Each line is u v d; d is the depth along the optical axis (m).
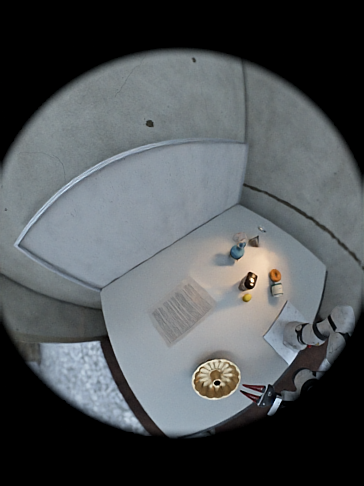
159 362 0.339
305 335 0.144
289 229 0.766
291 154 0.373
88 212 0.365
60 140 0.130
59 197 0.235
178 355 0.362
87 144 0.224
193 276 0.668
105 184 0.343
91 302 0.832
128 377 0.258
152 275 0.725
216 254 0.742
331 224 0.305
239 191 0.979
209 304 0.530
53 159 0.158
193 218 0.852
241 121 0.459
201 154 0.489
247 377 0.191
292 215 0.671
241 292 0.528
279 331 0.293
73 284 0.573
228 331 0.404
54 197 0.208
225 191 0.849
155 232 0.710
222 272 0.643
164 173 0.469
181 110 0.299
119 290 0.678
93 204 0.360
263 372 0.178
